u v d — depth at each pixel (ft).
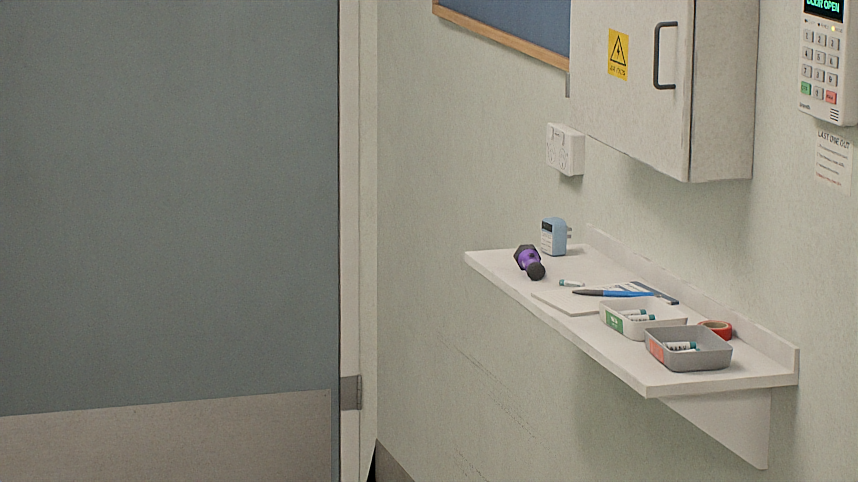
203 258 16.363
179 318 16.413
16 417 16.203
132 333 16.329
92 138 15.906
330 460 17.038
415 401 16.007
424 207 15.478
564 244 12.069
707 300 10.825
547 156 12.695
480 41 14.049
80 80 15.784
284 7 16.115
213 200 16.285
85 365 16.276
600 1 11.023
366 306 16.842
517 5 13.216
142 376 16.428
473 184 14.373
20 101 15.689
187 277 16.359
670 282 11.256
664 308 10.735
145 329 16.352
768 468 10.335
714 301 10.745
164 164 16.111
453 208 14.825
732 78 10.149
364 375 16.966
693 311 10.981
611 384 12.216
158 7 15.834
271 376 16.738
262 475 16.895
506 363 13.954
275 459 16.898
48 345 16.157
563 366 12.945
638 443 11.886
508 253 12.146
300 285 16.642
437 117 15.046
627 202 11.820
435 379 15.485
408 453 16.274
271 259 16.525
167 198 16.176
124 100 15.913
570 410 12.877
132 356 16.370
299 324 16.711
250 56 16.121
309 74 16.288
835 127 9.475
